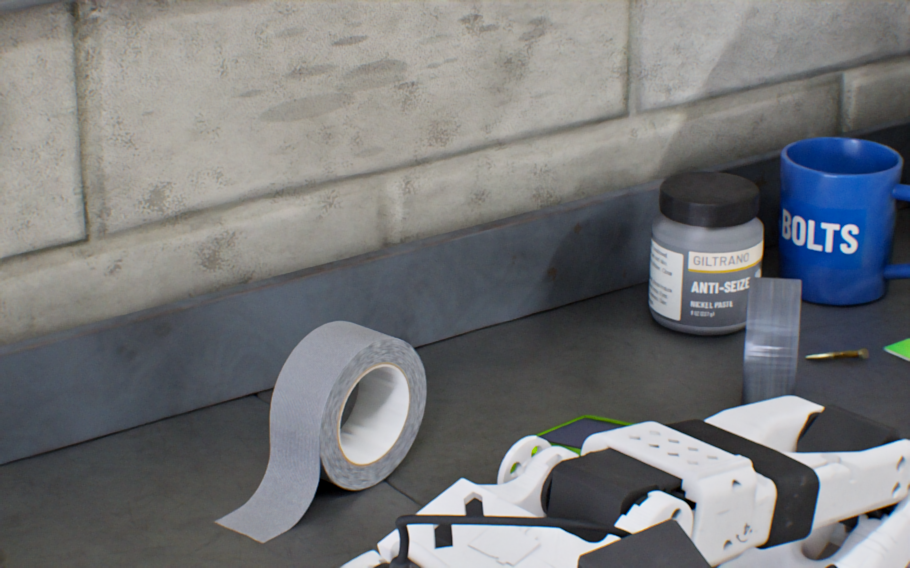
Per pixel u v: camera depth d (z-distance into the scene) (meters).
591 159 1.511
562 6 1.452
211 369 1.337
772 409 0.802
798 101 1.613
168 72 1.292
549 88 1.468
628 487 0.692
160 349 1.310
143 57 1.279
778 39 1.580
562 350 1.426
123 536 1.196
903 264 1.490
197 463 1.277
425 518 0.607
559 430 1.224
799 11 1.584
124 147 1.291
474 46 1.420
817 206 1.468
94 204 1.294
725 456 0.722
